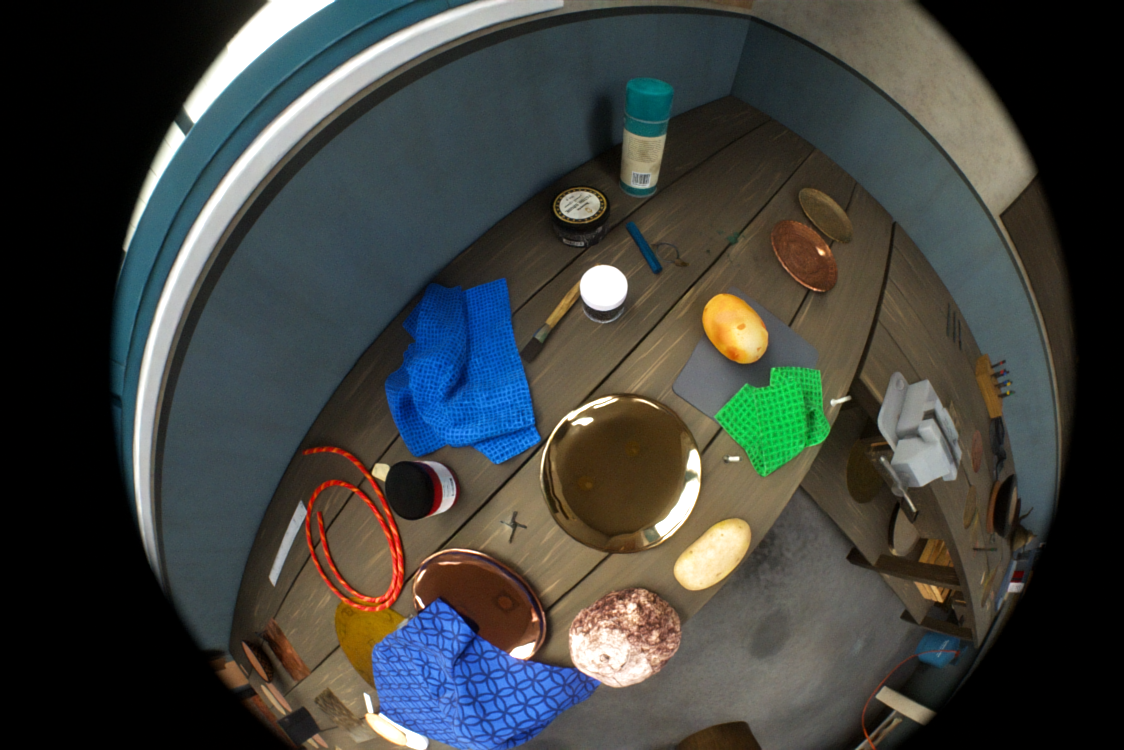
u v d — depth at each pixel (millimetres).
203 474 153
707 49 405
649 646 218
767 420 344
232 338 172
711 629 937
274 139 99
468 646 271
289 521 312
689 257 434
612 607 250
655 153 379
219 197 79
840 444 938
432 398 352
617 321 406
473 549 325
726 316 335
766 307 412
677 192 474
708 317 355
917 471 260
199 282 101
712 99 599
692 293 417
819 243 441
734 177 492
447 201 353
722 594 986
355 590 292
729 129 548
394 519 332
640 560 323
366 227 276
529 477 352
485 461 357
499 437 357
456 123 267
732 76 551
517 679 243
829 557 991
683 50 379
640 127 334
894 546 732
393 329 407
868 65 234
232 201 95
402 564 307
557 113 363
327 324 309
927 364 384
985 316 337
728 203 470
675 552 325
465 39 175
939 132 200
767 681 797
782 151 535
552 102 338
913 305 423
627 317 407
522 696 221
